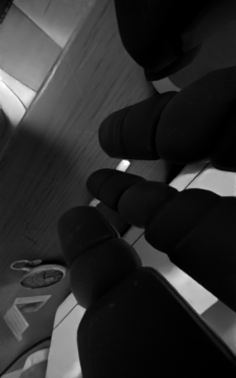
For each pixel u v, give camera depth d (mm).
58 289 142
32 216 91
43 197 87
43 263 111
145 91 79
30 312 143
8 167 72
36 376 168
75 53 61
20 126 66
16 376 236
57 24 474
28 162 75
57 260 120
